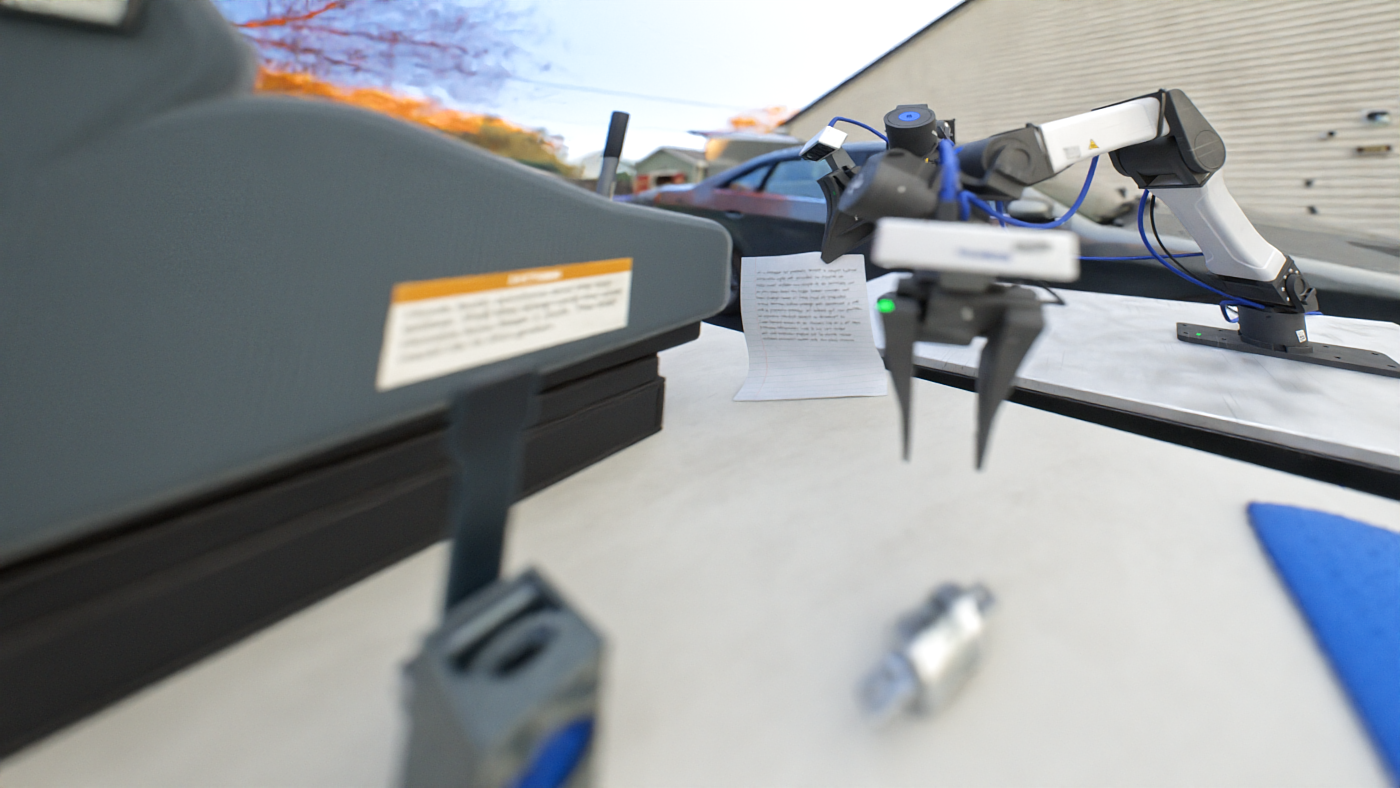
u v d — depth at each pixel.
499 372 0.153
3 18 0.118
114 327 0.129
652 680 0.151
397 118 0.190
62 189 0.124
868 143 2.092
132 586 0.147
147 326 0.133
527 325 0.217
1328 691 0.148
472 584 0.141
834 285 0.386
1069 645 0.163
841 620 0.173
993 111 5.048
